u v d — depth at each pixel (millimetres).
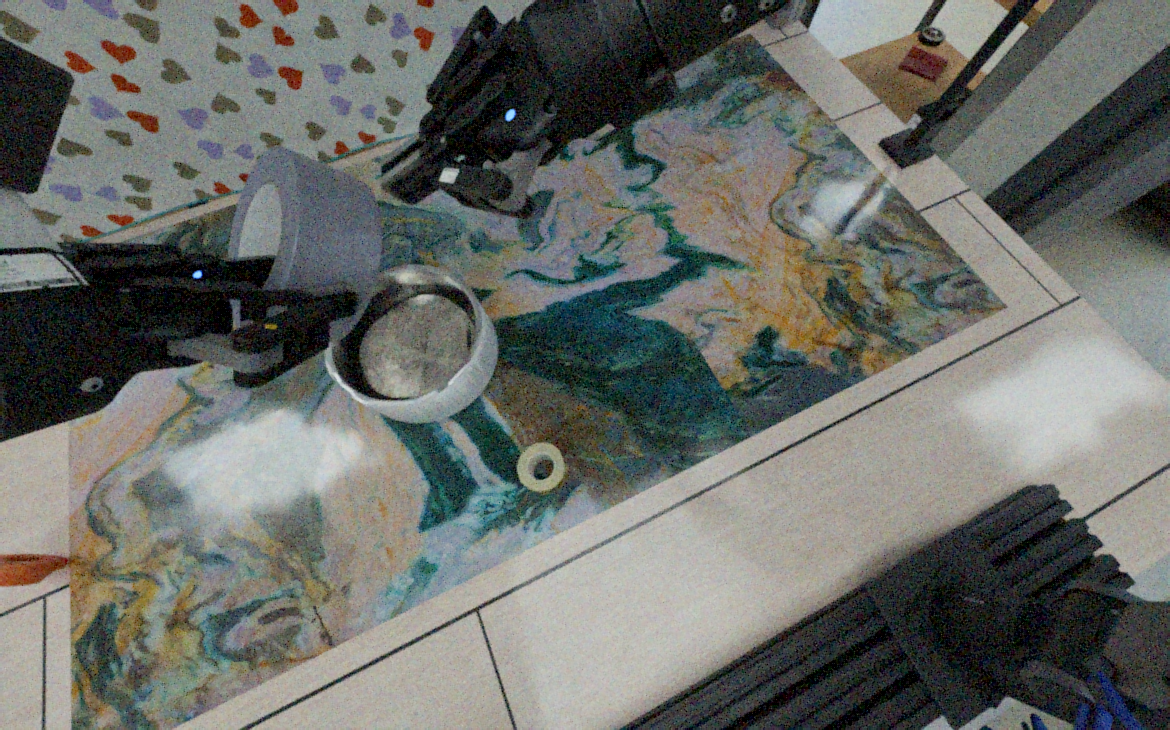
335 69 557
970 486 473
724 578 440
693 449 489
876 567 444
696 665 413
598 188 631
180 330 172
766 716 374
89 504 469
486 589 437
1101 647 268
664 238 597
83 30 429
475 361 457
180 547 453
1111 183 964
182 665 414
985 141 952
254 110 556
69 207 556
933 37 1671
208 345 176
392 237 600
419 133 234
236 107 545
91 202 563
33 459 488
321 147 630
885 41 2077
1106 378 519
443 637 422
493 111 198
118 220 595
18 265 138
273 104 558
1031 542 440
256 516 464
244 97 540
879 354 531
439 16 557
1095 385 516
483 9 225
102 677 410
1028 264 580
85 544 454
